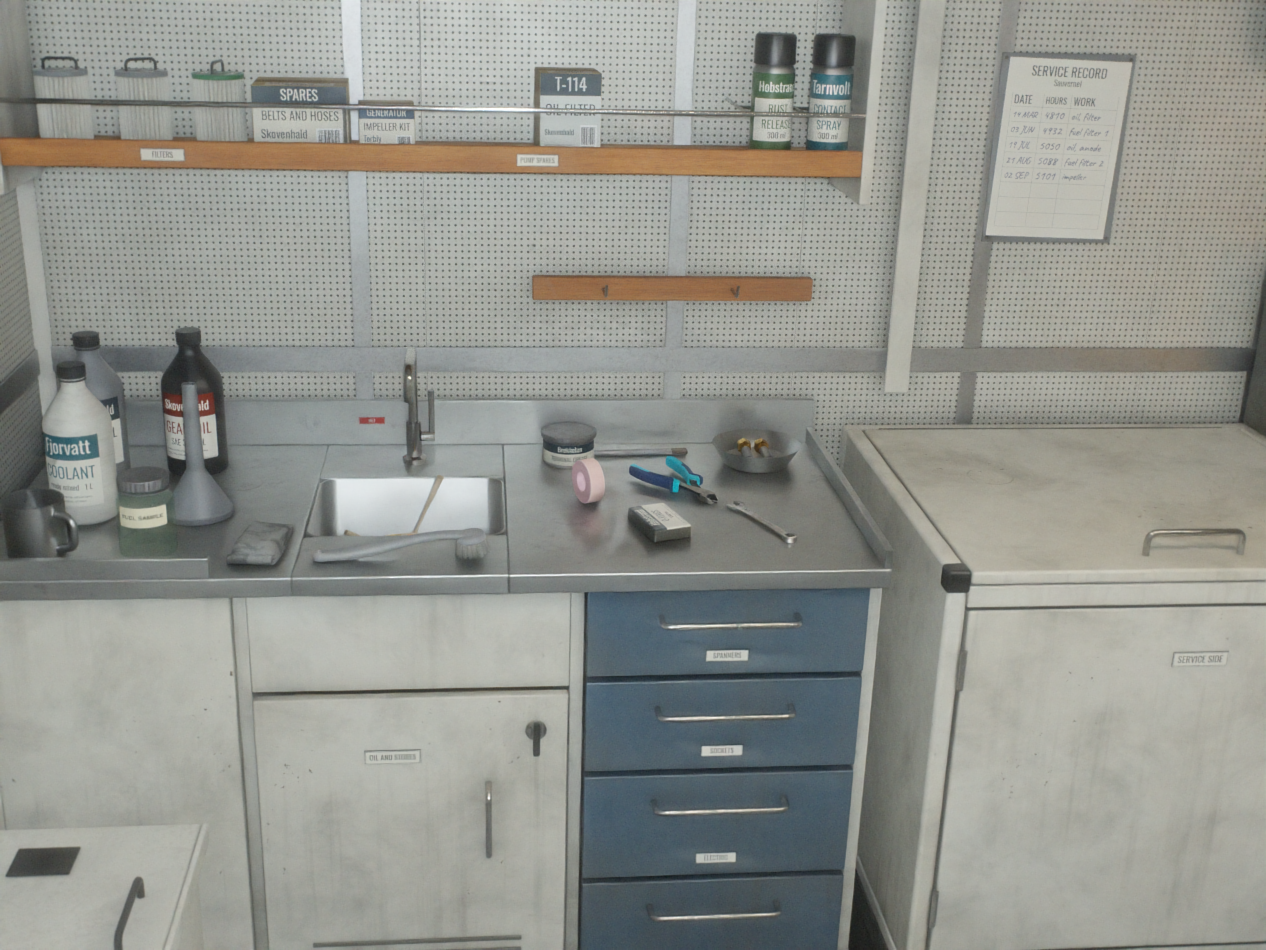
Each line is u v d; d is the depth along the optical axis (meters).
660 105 2.428
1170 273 2.614
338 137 2.234
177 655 2.090
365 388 2.544
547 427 2.514
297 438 2.549
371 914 2.269
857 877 2.541
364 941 2.283
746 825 2.278
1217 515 2.254
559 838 2.254
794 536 2.208
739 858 2.298
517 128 2.418
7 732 2.106
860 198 2.298
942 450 2.502
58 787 2.144
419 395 2.560
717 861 2.294
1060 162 2.520
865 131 2.263
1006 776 2.148
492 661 2.161
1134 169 2.542
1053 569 2.043
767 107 2.255
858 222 2.528
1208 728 2.153
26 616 2.048
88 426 2.146
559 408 2.576
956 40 2.437
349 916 2.267
